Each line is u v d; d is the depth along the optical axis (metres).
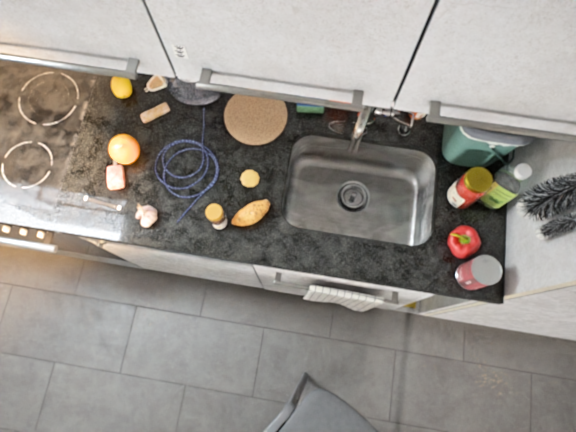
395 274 1.227
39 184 1.306
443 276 1.225
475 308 1.510
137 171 1.316
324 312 2.082
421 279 1.223
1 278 2.135
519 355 2.024
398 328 2.060
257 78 0.823
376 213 1.489
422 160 1.406
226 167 1.317
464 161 1.276
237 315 2.081
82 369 2.020
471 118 0.834
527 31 0.606
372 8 0.612
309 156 1.530
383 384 1.994
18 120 1.364
